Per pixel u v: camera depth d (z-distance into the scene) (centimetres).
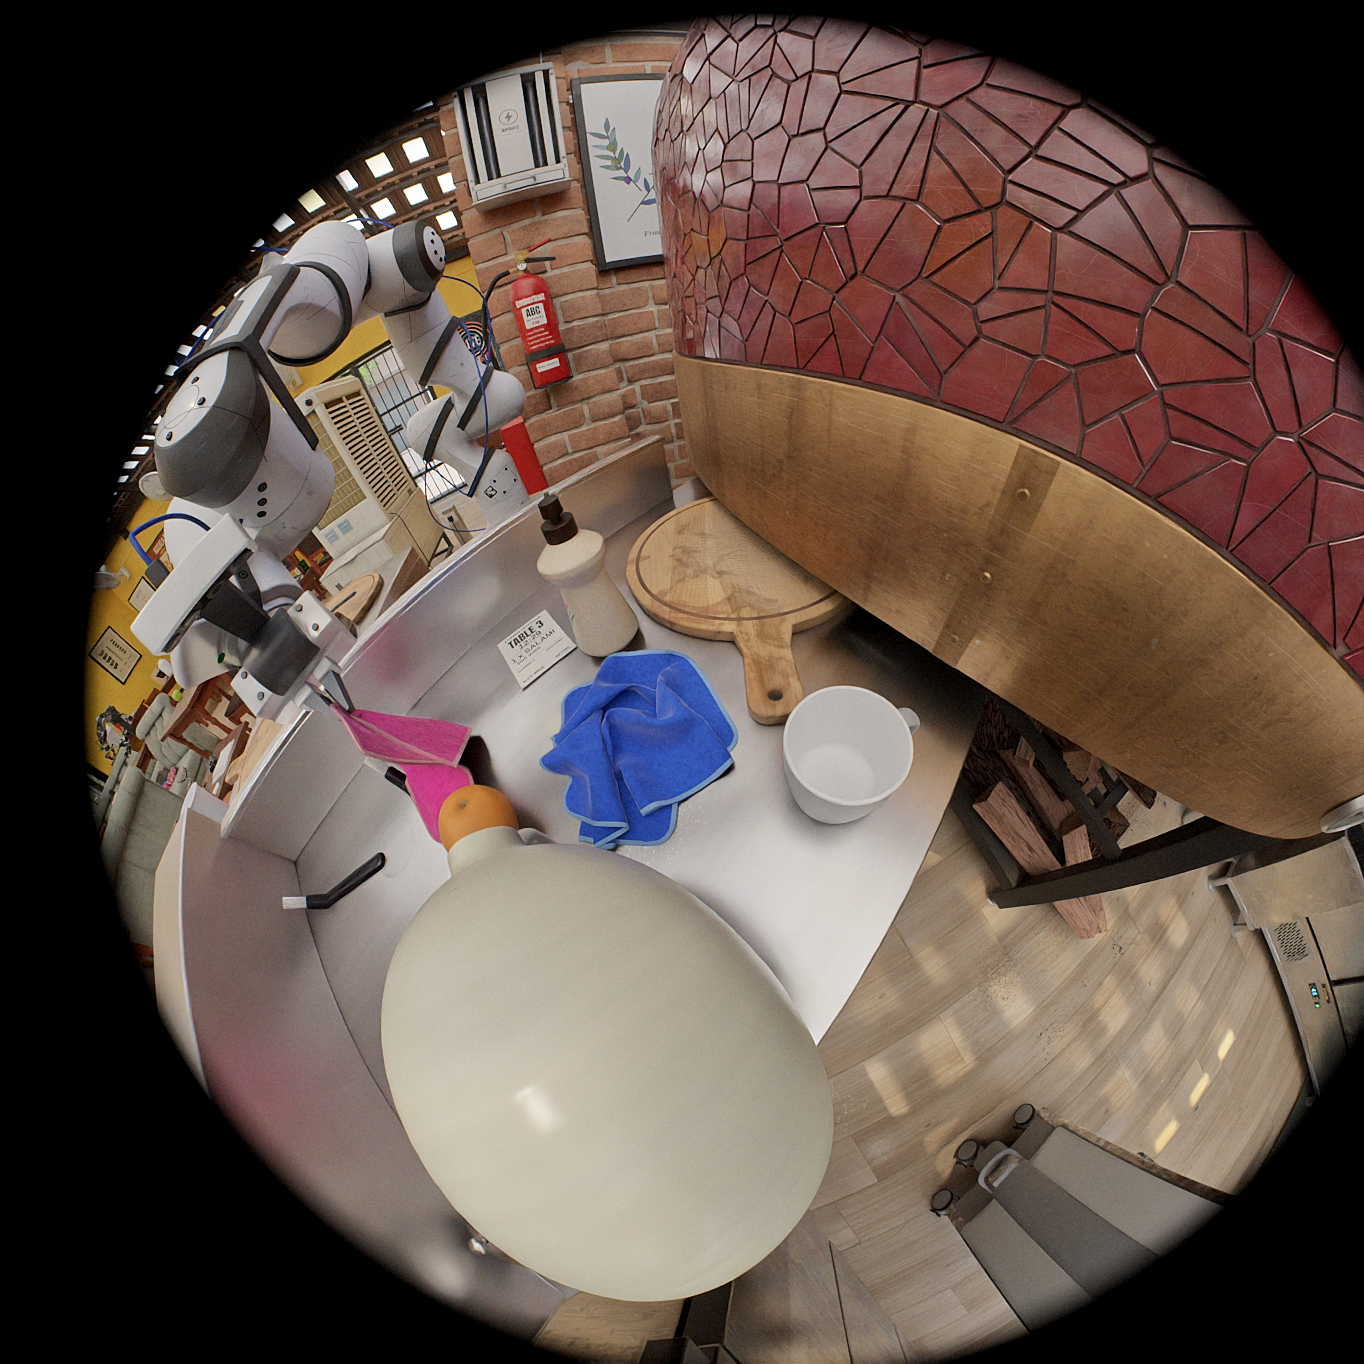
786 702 31.7
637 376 110.8
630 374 108.9
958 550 22.2
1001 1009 73.1
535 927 9.2
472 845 14.2
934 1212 36.4
